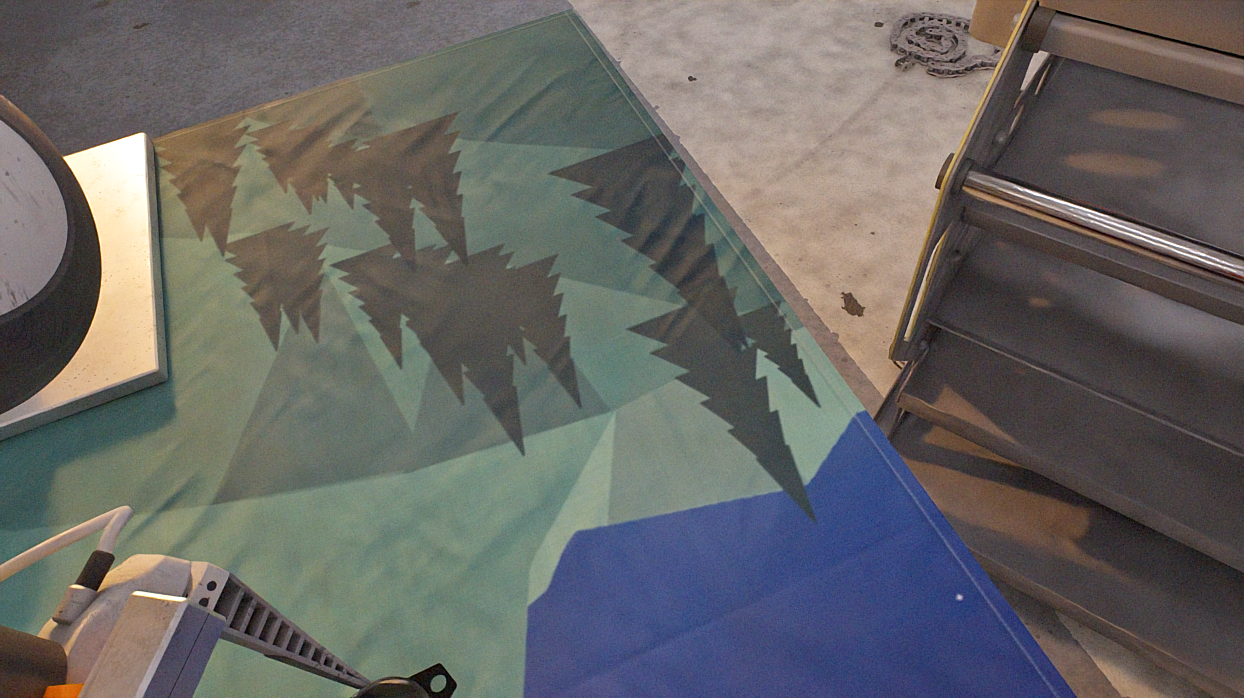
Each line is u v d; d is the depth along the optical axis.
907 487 0.485
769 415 0.524
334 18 2.581
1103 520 1.236
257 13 2.644
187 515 0.516
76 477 0.541
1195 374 0.941
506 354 0.573
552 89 0.761
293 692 0.443
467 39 2.438
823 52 2.239
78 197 0.223
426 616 0.462
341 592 0.475
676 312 0.583
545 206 0.664
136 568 0.326
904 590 0.448
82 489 0.535
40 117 2.384
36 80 2.512
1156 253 0.628
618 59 2.305
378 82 0.794
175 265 0.659
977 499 1.275
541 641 0.448
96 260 0.231
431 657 0.448
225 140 0.758
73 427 0.567
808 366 0.544
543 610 0.458
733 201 1.910
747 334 0.565
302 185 0.707
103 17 2.718
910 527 0.469
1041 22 0.627
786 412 0.524
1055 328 0.998
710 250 0.617
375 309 0.610
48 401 0.563
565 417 0.536
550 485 0.506
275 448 0.541
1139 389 0.936
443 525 0.496
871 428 0.511
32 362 0.210
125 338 0.593
